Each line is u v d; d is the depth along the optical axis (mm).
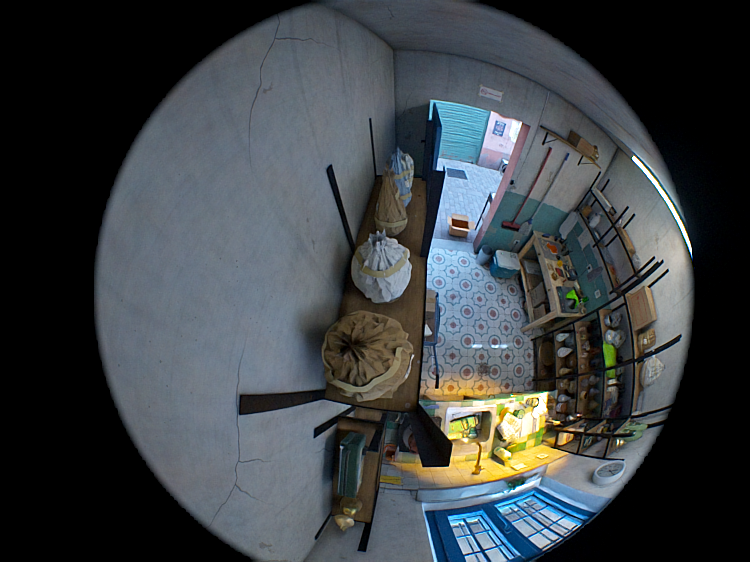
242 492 85
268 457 181
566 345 1593
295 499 198
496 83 650
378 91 555
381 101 651
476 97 845
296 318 321
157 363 53
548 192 1441
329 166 352
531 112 767
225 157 105
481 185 3650
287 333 291
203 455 65
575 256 1686
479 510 408
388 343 304
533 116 794
